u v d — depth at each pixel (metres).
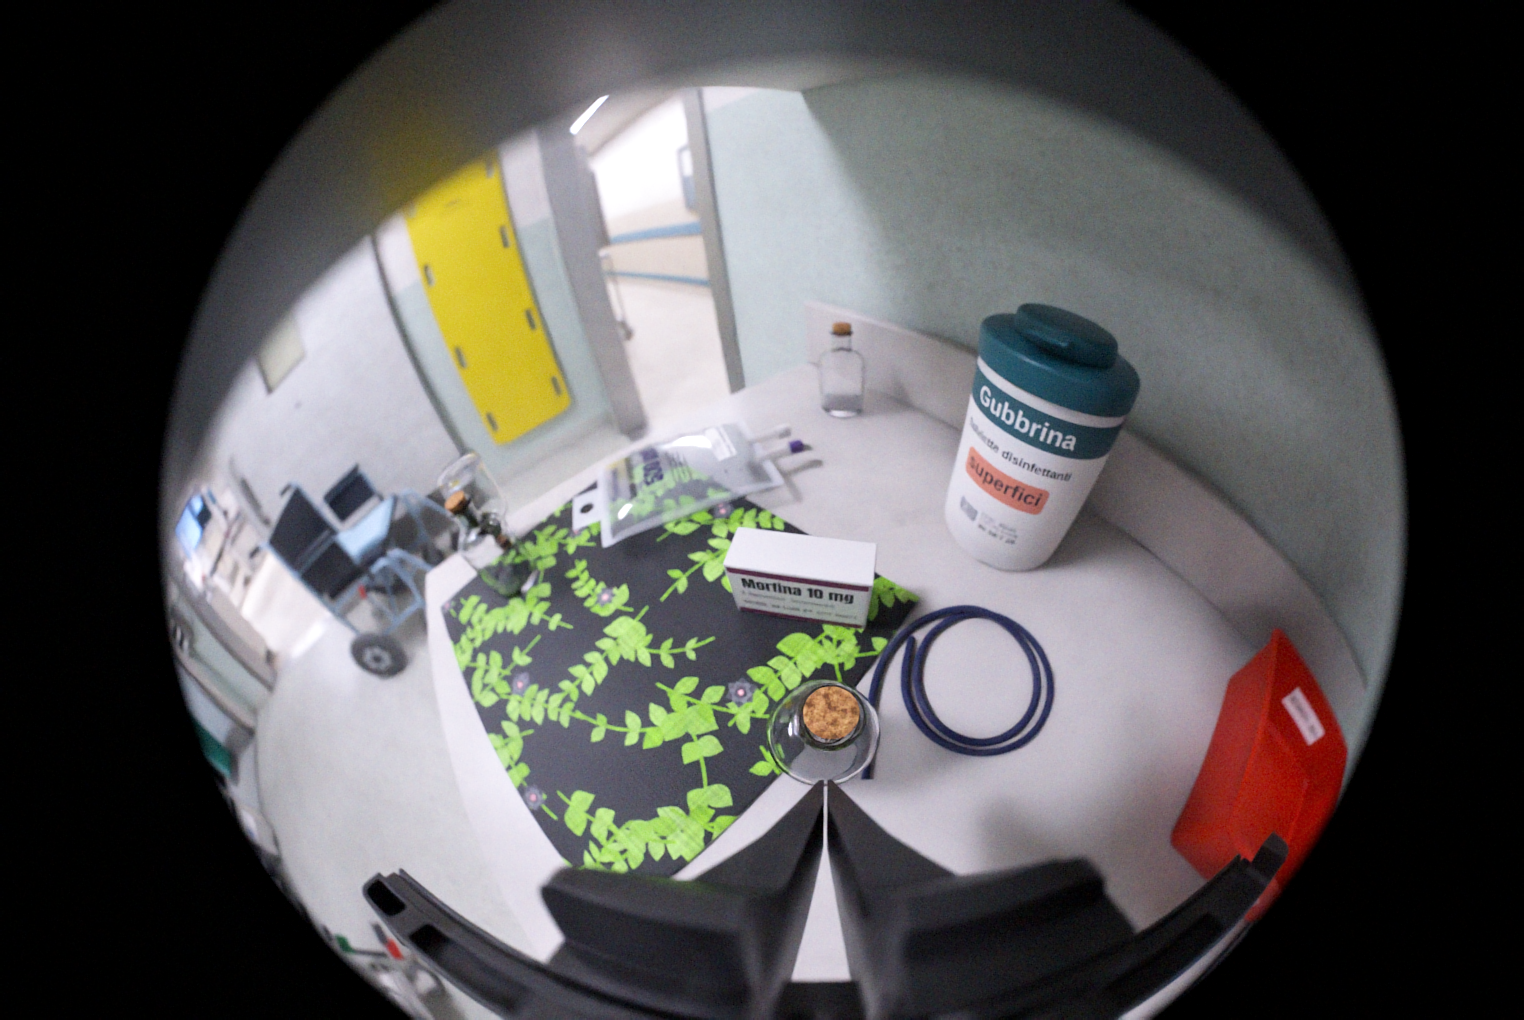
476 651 0.247
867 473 0.354
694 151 0.427
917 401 0.413
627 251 5.033
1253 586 0.154
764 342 0.616
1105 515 0.284
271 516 0.726
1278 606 0.127
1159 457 0.215
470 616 0.271
